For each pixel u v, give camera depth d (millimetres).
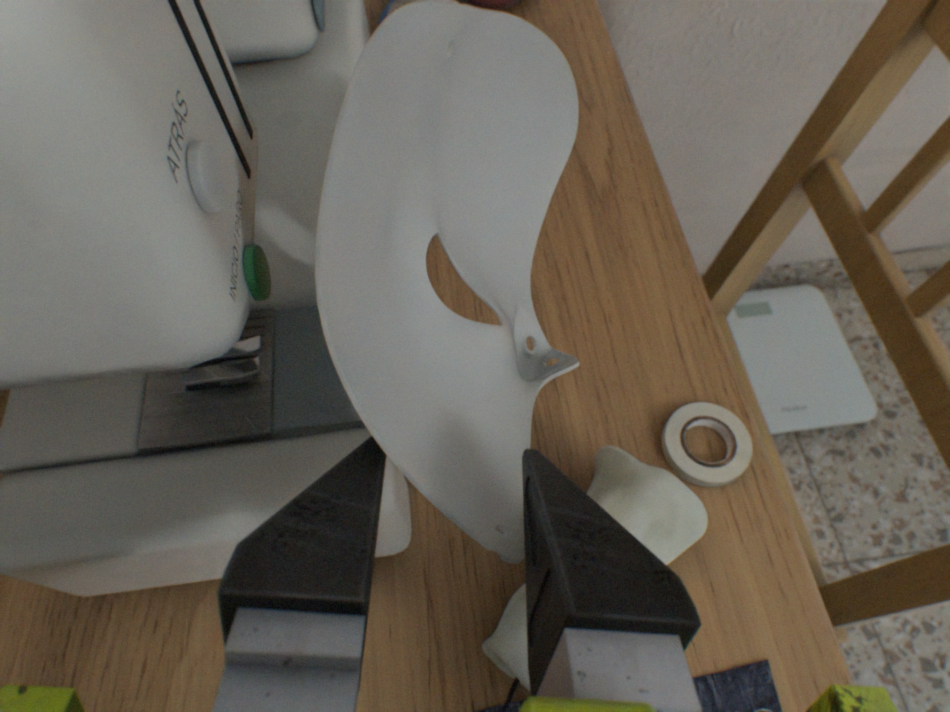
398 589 320
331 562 119
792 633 306
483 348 213
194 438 270
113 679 303
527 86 242
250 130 207
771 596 314
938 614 990
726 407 365
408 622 312
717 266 708
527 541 156
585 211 439
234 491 259
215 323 172
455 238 233
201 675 303
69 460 269
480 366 213
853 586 529
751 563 322
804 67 840
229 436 270
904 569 476
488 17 202
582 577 126
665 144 927
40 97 107
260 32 367
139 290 150
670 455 342
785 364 1180
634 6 734
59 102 110
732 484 343
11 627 315
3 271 136
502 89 234
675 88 842
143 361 174
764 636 306
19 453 269
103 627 314
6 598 322
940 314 1258
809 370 1173
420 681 300
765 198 614
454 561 326
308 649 108
